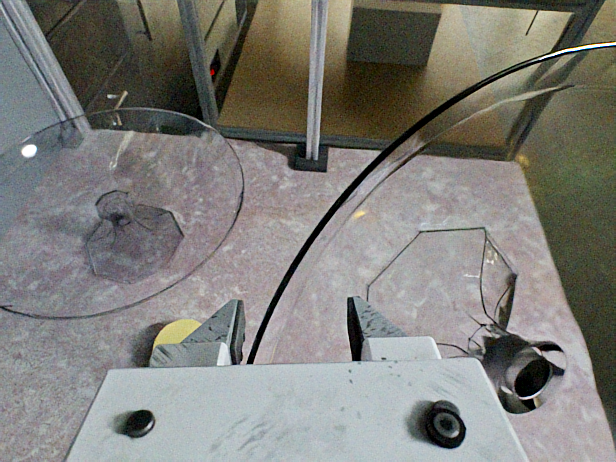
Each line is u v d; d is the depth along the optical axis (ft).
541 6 3.555
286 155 2.329
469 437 0.273
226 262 1.876
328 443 0.270
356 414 0.288
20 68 1.935
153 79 4.150
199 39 4.078
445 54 6.138
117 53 3.419
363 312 0.457
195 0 3.866
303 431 0.277
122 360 1.586
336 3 7.058
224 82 6.823
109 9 3.240
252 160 2.295
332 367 0.323
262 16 6.681
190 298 1.758
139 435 0.272
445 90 5.561
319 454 0.264
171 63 4.571
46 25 2.556
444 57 6.085
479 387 0.307
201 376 0.316
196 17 3.934
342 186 2.194
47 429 1.430
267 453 0.264
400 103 5.346
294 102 5.283
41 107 2.099
